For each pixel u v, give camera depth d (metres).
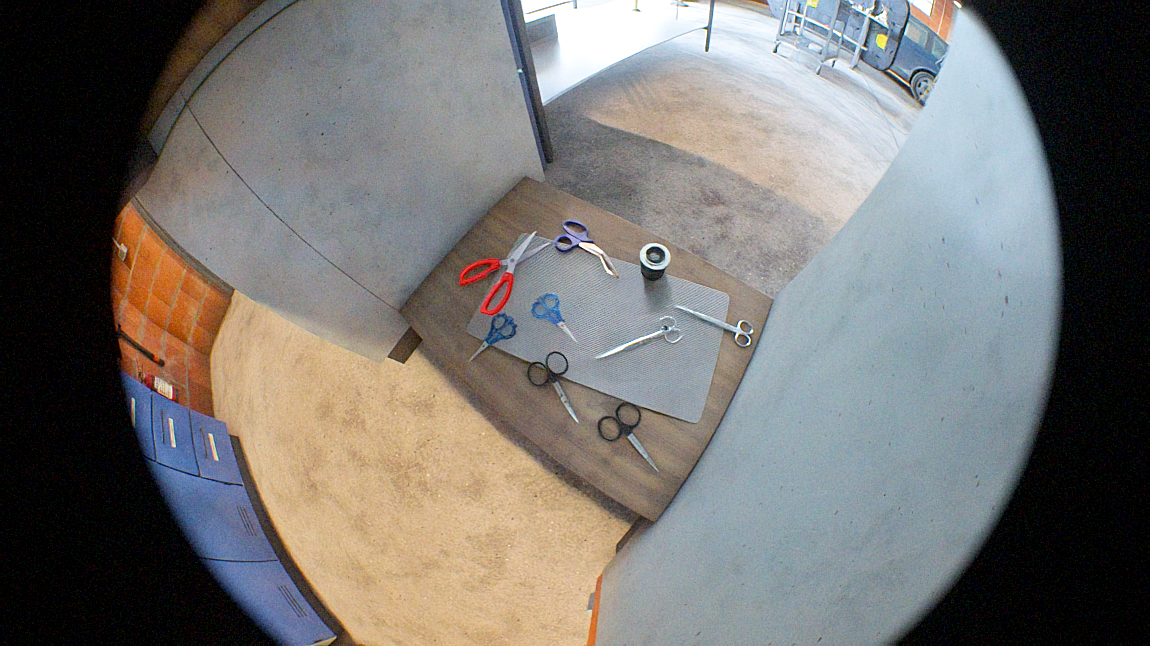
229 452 0.376
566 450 0.434
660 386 0.469
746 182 0.898
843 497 0.096
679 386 0.465
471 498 0.521
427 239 0.581
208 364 0.692
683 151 0.993
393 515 0.483
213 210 0.147
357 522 0.456
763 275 0.725
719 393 0.453
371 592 0.326
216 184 0.139
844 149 1.000
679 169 0.945
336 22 0.181
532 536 0.474
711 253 0.773
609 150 1.021
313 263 0.357
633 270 0.581
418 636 0.261
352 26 0.207
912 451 0.065
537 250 0.617
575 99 1.252
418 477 0.543
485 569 0.425
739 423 0.353
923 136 0.120
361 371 0.687
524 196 0.715
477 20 0.371
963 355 0.054
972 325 0.052
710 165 0.948
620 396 0.468
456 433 0.600
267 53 0.117
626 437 0.437
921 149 0.126
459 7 0.324
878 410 0.113
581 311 0.549
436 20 0.312
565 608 0.369
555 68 0.999
